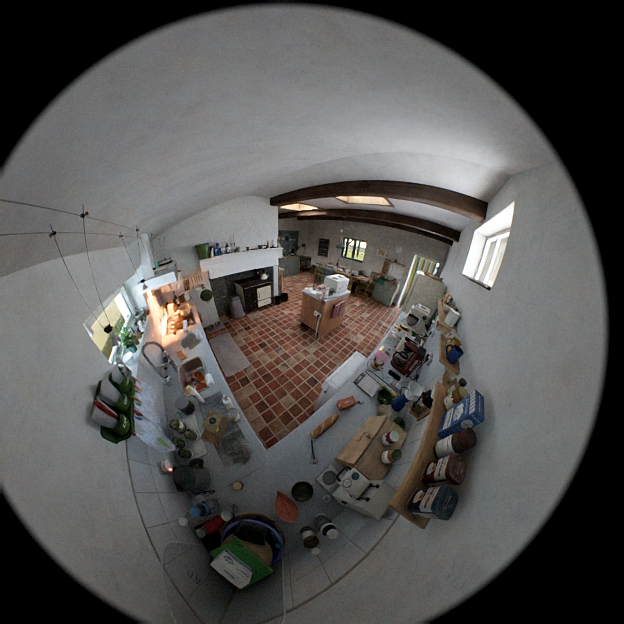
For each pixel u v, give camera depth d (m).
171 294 2.376
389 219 2.253
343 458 0.601
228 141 0.277
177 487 0.350
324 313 2.620
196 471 0.458
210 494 0.460
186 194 0.714
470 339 0.455
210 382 1.039
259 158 0.575
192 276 2.499
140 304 1.273
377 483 0.304
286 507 0.444
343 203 2.464
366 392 1.043
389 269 4.169
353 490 0.316
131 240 0.831
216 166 0.487
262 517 0.350
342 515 0.354
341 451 0.676
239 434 0.808
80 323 0.267
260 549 0.170
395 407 0.880
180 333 1.655
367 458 0.524
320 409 0.973
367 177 0.996
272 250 3.141
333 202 2.534
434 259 2.740
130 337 0.796
